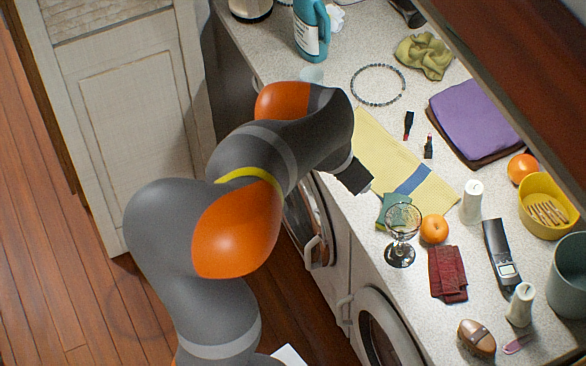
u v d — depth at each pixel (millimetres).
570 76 738
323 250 2637
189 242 1253
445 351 1953
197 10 2621
